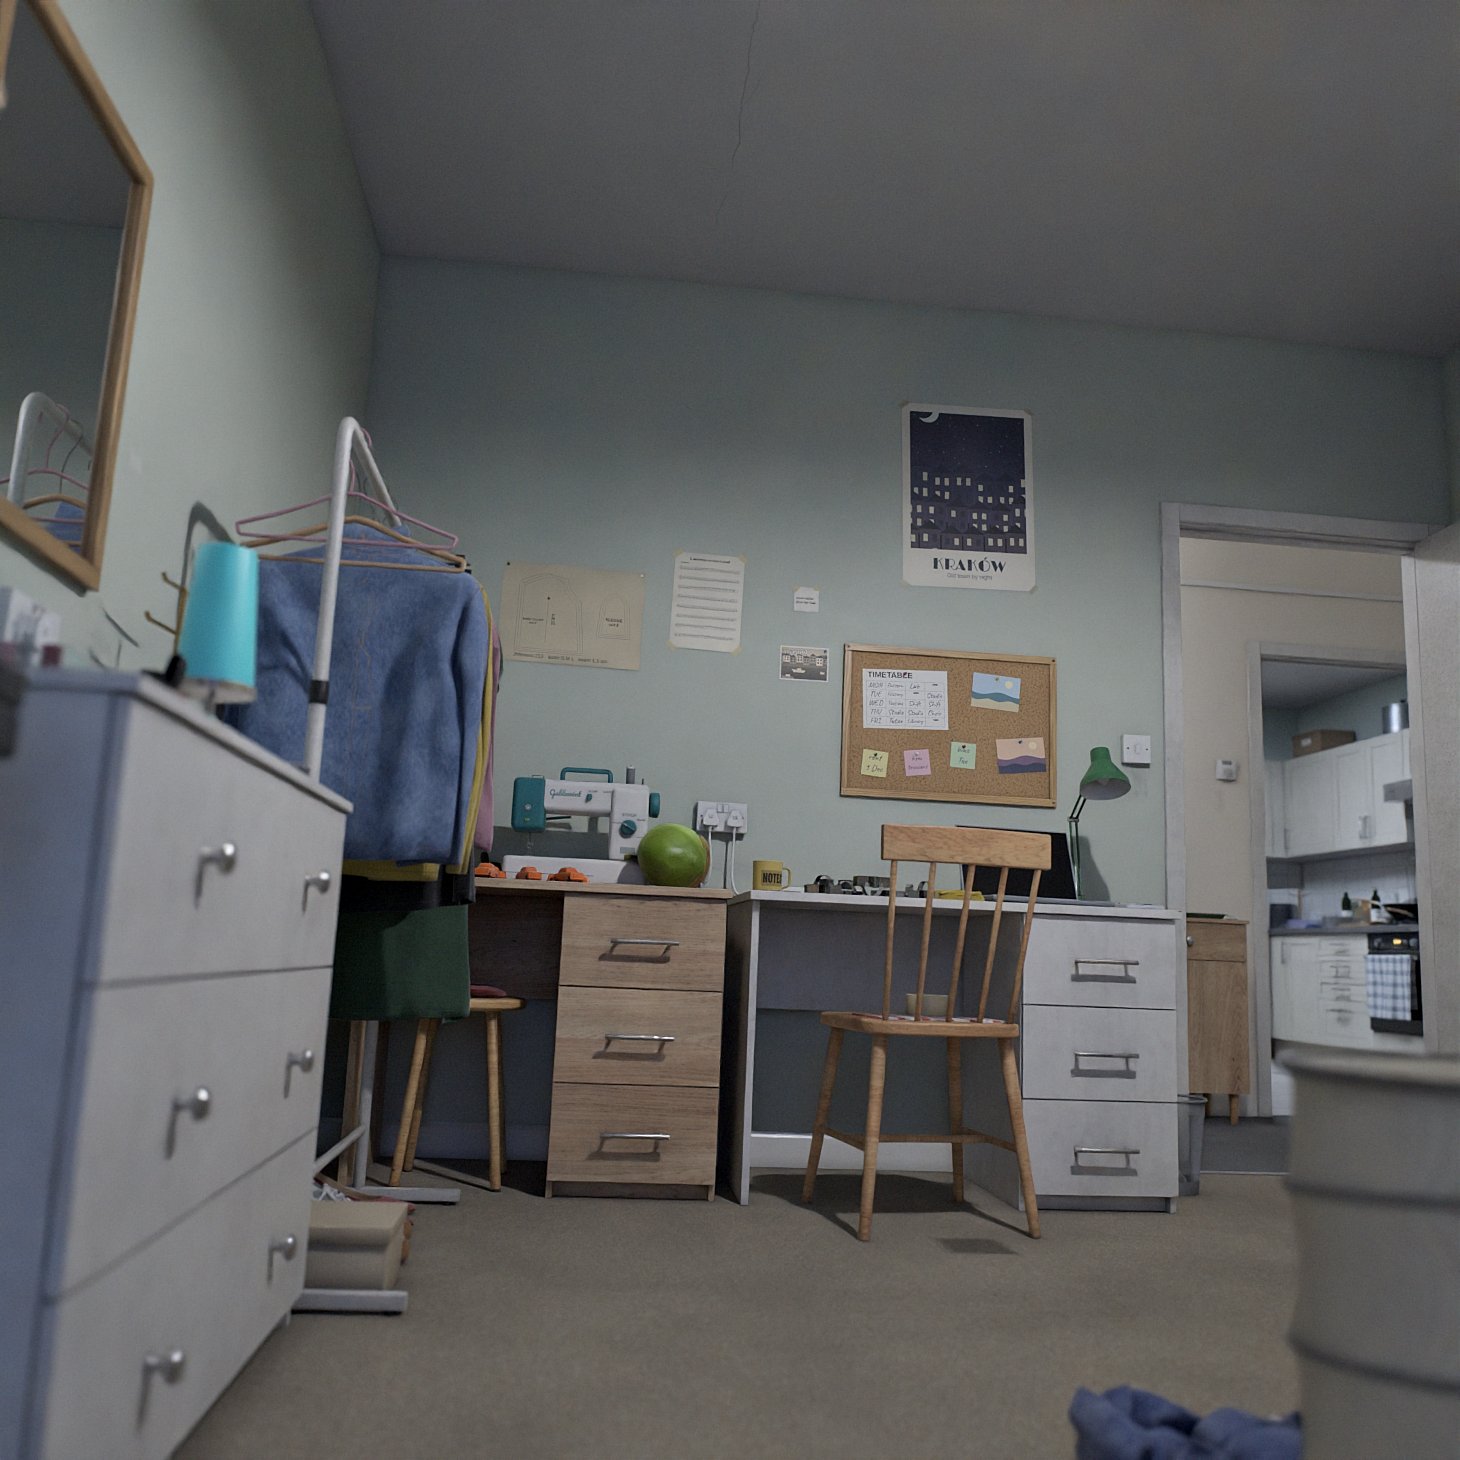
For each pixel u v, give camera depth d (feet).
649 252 12.560
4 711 2.931
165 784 3.875
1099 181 11.091
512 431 12.618
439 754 8.092
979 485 13.067
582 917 10.141
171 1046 4.078
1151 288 12.805
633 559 12.540
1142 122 10.283
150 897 3.801
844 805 12.370
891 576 12.807
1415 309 12.954
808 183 11.317
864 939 11.927
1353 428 13.667
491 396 12.653
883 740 12.489
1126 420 13.381
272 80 8.537
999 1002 10.896
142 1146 3.854
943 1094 12.020
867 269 12.698
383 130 10.814
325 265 10.406
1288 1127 16.347
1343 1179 2.973
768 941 11.825
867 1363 6.128
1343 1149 2.998
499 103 10.404
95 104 5.665
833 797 12.371
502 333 12.774
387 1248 6.731
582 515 12.556
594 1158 9.850
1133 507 13.226
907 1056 12.041
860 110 10.301
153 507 6.839
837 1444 5.086
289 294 9.344
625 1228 8.865
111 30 5.872
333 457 11.168
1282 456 13.516
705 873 11.531
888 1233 9.069
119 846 3.524
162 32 6.505
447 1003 9.221
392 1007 9.197
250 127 8.119
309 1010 6.134
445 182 11.530
